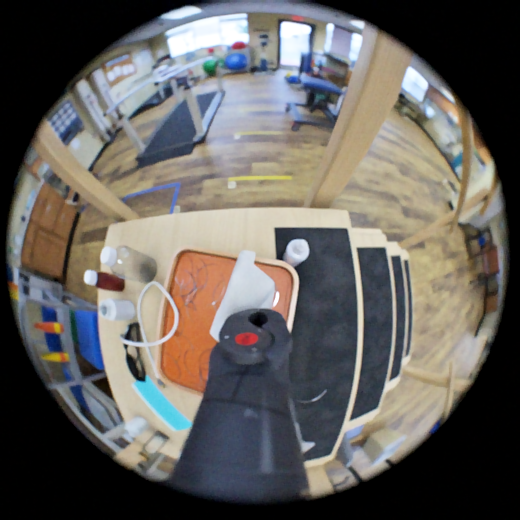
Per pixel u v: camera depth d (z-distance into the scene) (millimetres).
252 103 1557
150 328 268
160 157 1232
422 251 924
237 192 1074
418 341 695
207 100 1612
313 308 279
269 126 1338
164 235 329
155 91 2241
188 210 1042
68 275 895
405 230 984
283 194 1064
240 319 152
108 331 256
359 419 269
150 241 326
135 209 1072
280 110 1476
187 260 297
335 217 336
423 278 854
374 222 1001
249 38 1310
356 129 153
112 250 188
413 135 1744
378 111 110
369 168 1177
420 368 593
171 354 242
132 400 195
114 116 1343
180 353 243
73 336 492
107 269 306
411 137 1662
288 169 1136
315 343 259
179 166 1186
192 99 862
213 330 249
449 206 1124
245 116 1422
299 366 246
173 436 166
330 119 1223
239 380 74
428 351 633
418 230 985
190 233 329
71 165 126
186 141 1248
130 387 211
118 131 1738
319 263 304
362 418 268
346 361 242
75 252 977
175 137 1294
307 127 1346
